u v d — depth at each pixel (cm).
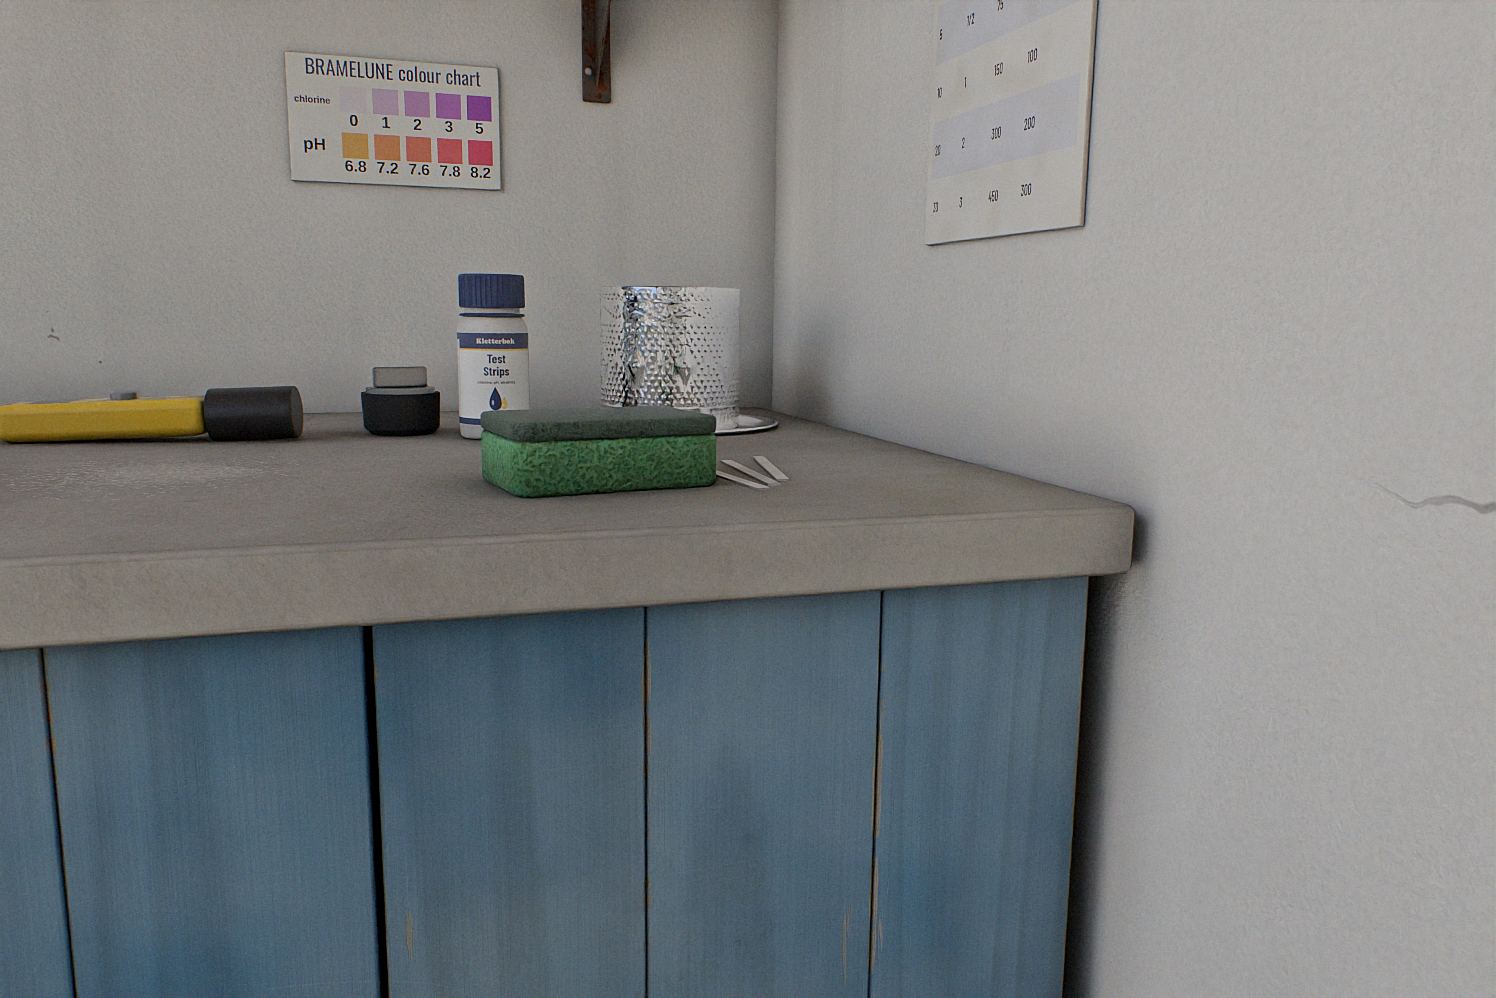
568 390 89.9
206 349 81.2
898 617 45.7
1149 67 46.6
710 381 73.6
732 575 41.5
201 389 81.6
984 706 47.7
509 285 66.1
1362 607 37.3
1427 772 35.1
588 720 42.3
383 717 39.9
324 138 81.0
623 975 44.5
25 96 75.3
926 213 65.8
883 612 45.5
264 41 79.2
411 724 40.2
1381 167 35.9
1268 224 40.6
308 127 80.6
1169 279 45.9
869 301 75.1
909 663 46.2
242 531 38.7
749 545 41.6
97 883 37.8
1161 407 46.7
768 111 91.3
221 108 79.1
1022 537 45.2
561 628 41.4
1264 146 40.7
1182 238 45.1
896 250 70.7
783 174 90.5
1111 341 49.8
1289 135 39.5
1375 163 36.1
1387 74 35.6
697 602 41.6
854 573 43.1
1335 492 38.2
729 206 91.5
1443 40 33.6
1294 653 40.2
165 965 38.9
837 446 66.6
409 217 84.1
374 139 82.1
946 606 46.3
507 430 46.6
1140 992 49.6
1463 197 33.2
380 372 68.8
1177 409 45.8
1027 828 49.5
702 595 41.3
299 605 36.9
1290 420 40.0
